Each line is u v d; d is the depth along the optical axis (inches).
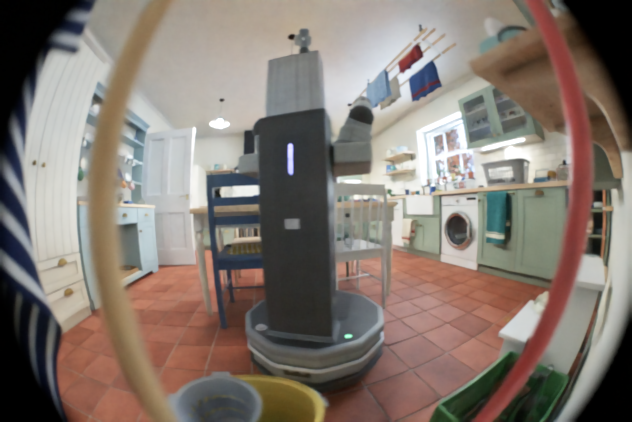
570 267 3.06
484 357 26.89
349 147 29.00
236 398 16.37
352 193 52.35
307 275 27.04
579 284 10.72
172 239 106.86
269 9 51.93
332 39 72.33
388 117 159.20
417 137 140.19
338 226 184.60
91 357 20.21
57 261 25.01
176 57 66.29
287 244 27.41
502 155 76.64
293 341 27.02
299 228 26.99
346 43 74.92
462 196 84.30
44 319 2.69
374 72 97.76
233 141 182.48
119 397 15.24
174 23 45.56
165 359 29.76
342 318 33.62
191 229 109.66
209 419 14.06
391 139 172.93
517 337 18.33
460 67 79.13
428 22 52.02
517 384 3.81
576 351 8.57
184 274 90.72
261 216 28.09
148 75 70.96
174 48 59.86
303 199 26.73
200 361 32.01
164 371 26.21
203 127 155.84
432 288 66.89
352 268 94.38
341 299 41.80
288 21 59.82
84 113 31.94
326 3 50.85
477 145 80.11
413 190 150.60
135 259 75.44
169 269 97.57
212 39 62.23
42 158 18.53
